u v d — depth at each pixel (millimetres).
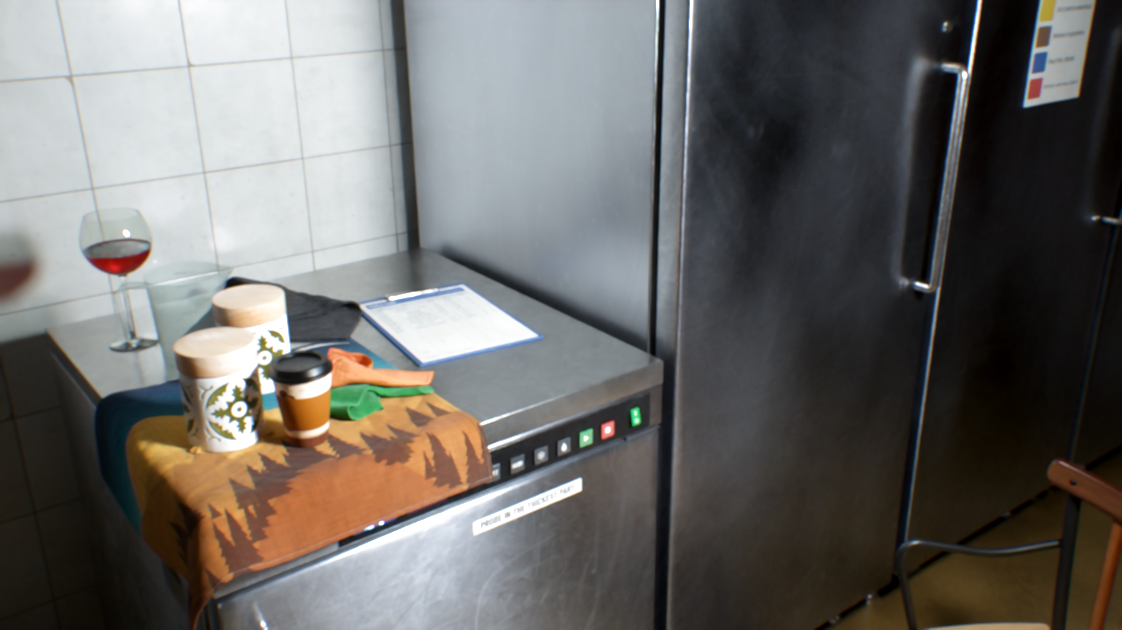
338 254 2215
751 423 1838
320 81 2078
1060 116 2191
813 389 1927
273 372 1337
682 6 1471
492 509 1507
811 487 2019
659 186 1618
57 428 1959
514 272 1985
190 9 1887
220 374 1329
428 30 2030
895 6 1745
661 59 1544
